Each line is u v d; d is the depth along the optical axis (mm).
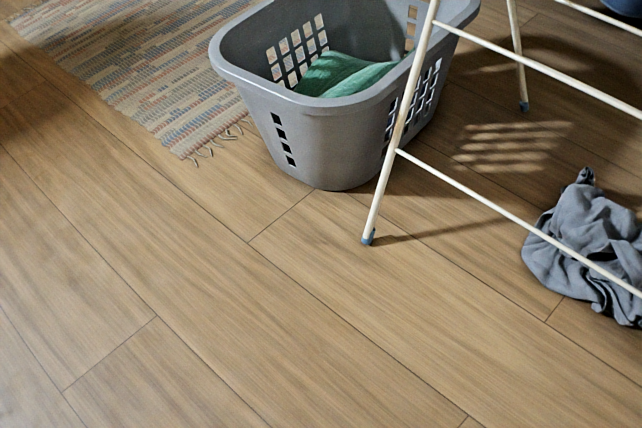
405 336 873
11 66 1462
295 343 880
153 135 1217
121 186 1126
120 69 1384
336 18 1188
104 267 1000
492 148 1115
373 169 1061
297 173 1075
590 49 1307
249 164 1136
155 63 1387
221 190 1097
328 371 846
